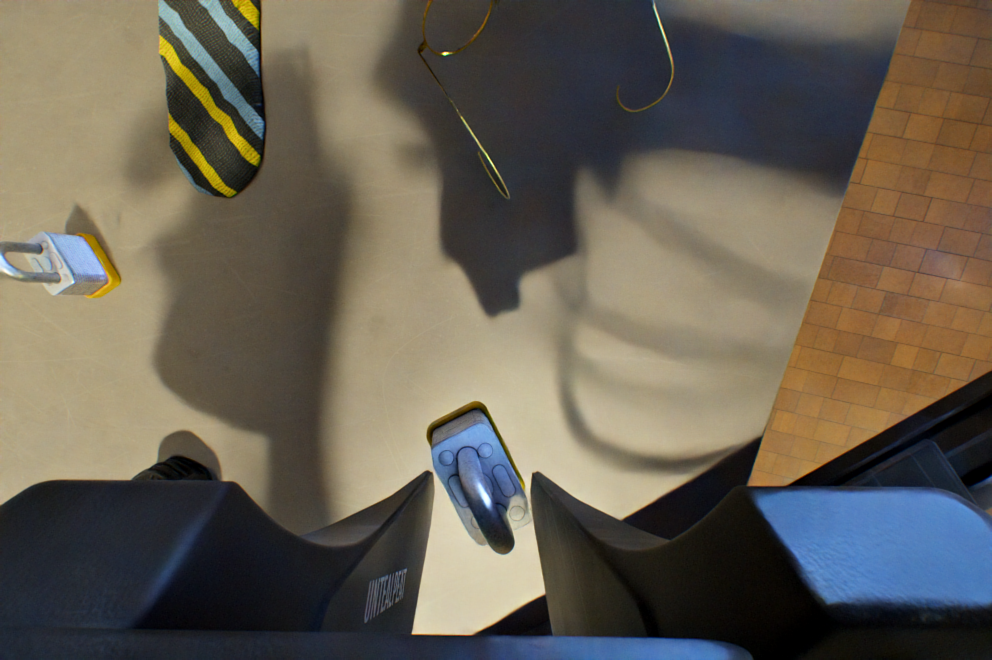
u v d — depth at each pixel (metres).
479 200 0.265
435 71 0.257
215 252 0.288
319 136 0.270
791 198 0.245
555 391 0.276
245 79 0.262
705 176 0.249
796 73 0.237
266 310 0.290
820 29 0.232
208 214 0.285
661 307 0.261
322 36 0.262
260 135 0.269
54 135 0.290
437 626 0.309
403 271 0.276
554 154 0.256
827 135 0.239
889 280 0.919
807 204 0.245
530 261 0.266
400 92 0.261
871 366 0.946
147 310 0.300
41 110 0.288
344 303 0.283
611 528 0.080
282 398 0.298
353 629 0.063
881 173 0.893
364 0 0.256
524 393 0.278
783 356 0.257
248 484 0.310
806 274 0.250
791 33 0.234
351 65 0.262
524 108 0.255
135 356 0.306
